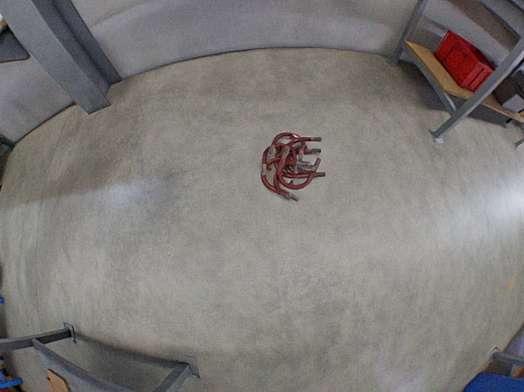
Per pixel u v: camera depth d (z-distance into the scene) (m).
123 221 0.663
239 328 0.539
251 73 0.890
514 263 0.470
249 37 0.891
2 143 0.841
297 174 0.661
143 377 0.454
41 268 0.581
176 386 0.359
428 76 0.674
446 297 0.507
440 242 0.587
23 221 0.672
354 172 0.698
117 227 0.656
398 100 0.829
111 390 0.249
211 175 0.711
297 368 0.482
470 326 0.428
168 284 0.588
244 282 0.589
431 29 0.657
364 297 0.552
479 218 0.599
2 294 0.468
